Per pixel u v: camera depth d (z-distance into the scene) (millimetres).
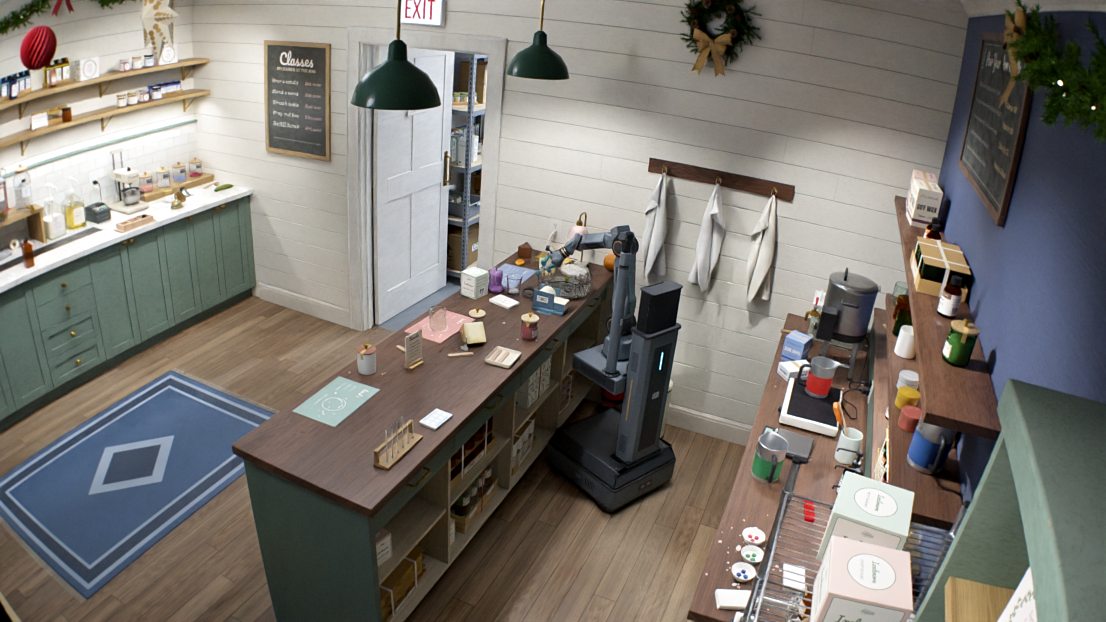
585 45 3813
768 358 4018
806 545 2179
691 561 3322
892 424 1943
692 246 3974
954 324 1698
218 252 5022
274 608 2696
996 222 1860
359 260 4953
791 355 3321
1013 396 702
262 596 2842
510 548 3316
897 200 3305
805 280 3781
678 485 3863
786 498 1586
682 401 4334
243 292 5450
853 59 3294
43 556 2714
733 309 4004
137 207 4511
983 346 1825
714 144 3728
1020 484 600
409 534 2731
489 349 3173
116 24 4220
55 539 2843
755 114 3587
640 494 3673
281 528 2441
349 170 4715
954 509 1590
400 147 4991
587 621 2938
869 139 3397
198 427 3883
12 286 3366
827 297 3168
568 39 3838
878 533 1311
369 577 2324
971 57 2807
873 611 1127
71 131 4127
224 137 5112
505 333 3328
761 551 2118
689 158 3809
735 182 3738
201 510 3270
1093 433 630
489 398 2838
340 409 2629
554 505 3634
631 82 3788
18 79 3502
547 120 4058
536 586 3105
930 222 2872
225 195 4974
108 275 4115
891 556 1228
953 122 3108
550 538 3404
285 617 2686
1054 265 1335
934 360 1729
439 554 3022
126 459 3513
